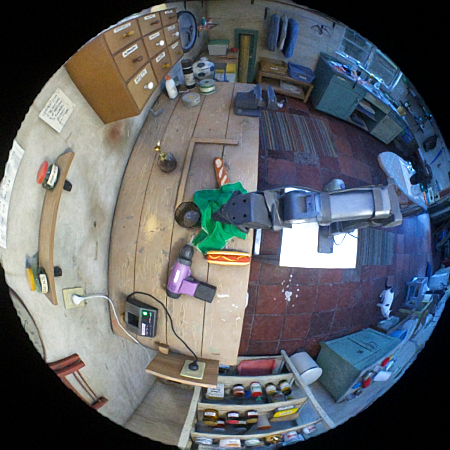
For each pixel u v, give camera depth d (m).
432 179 0.971
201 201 0.609
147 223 0.646
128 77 0.281
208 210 0.615
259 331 1.371
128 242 0.633
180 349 0.557
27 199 0.155
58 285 0.290
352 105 1.342
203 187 0.669
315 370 0.891
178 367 0.441
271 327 1.376
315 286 1.438
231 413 0.463
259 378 0.864
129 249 0.628
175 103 0.758
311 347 1.314
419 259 1.421
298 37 0.822
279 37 0.788
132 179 0.679
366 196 0.250
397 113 0.878
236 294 0.602
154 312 0.551
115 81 0.253
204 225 0.571
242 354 1.323
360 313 1.357
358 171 1.649
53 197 0.230
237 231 0.614
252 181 0.673
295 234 0.639
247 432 0.308
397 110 0.869
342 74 0.905
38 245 0.209
